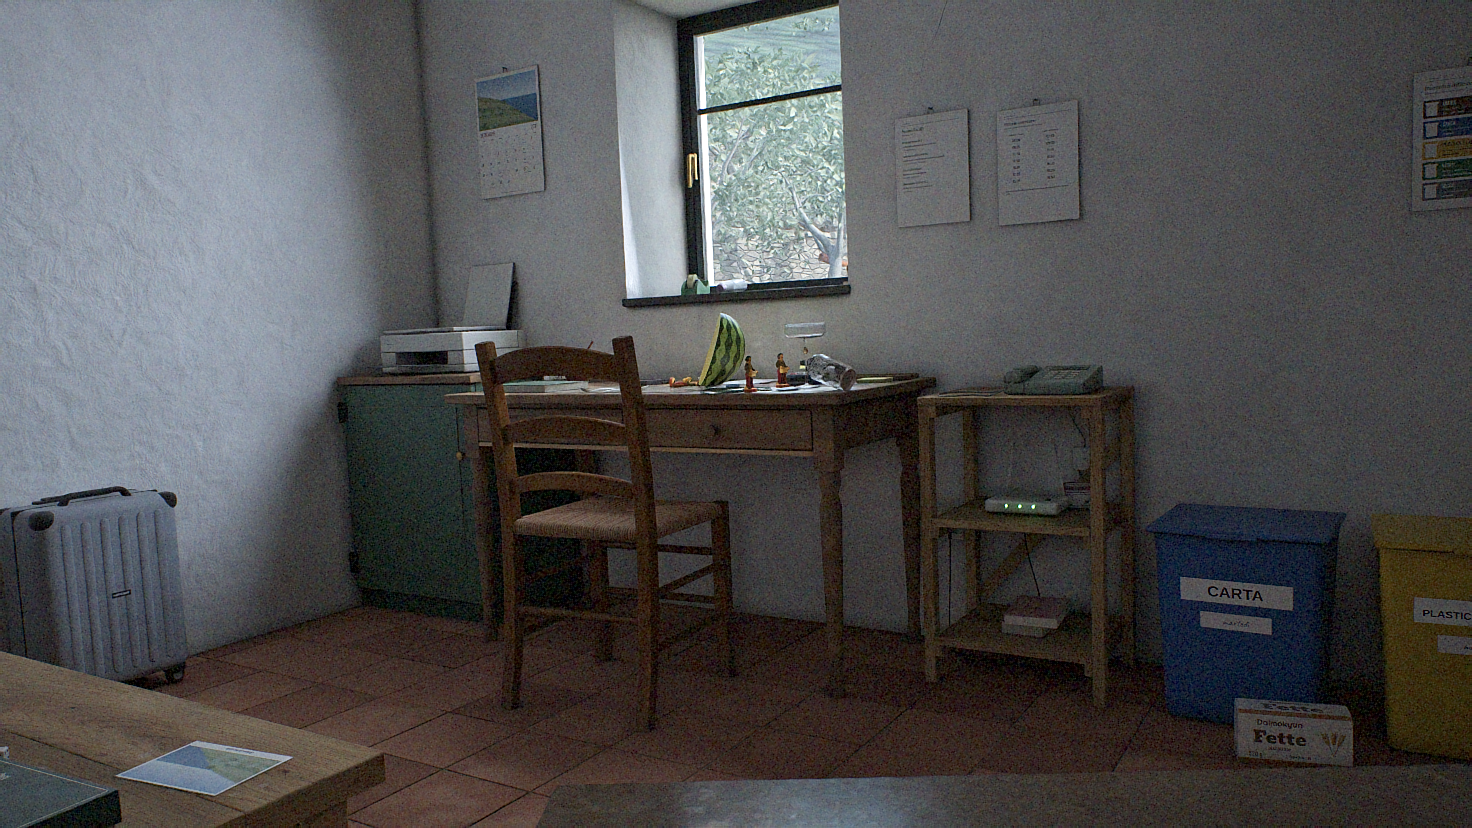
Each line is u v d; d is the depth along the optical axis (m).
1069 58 2.676
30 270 2.779
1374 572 2.433
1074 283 2.725
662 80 3.643
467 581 3.344
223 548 3.246
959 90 2.834
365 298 3.682
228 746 1.188
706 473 3.392
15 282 2.749
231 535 3.268
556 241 3.625
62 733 1.255
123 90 2.977
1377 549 2.288
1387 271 2.361
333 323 3.572
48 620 2.601
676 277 3.726
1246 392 2.536
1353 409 2.422
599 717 2.504
